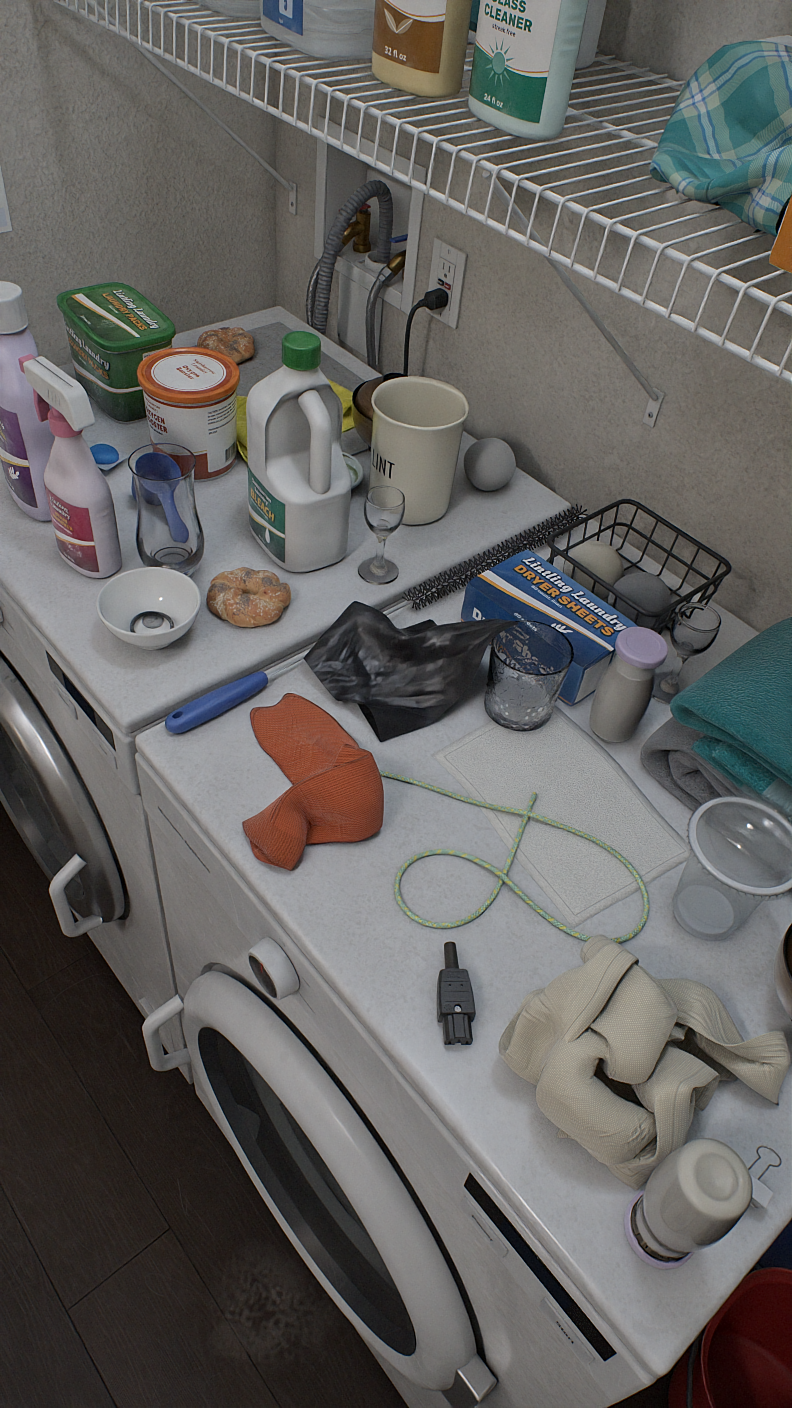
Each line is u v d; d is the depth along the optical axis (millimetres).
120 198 1503
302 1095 914
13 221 1420
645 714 1029
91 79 1371
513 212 862
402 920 833
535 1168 702
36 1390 1368
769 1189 686
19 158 1372
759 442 1159
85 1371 1388
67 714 1142
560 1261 670
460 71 901
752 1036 787
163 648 1035
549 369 1366
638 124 913
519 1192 690
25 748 1232
